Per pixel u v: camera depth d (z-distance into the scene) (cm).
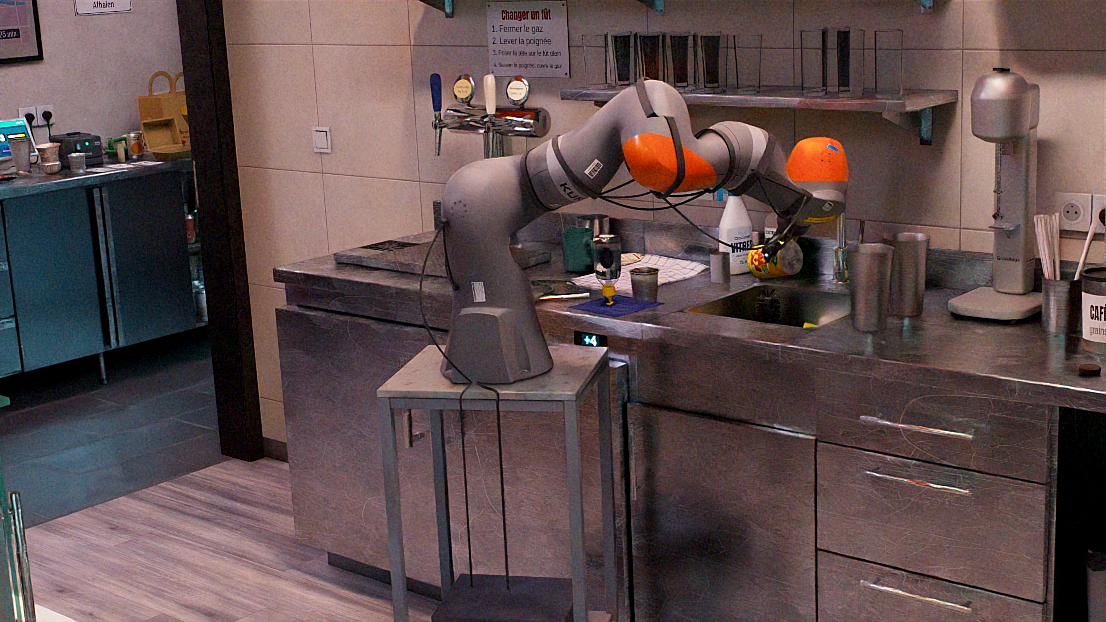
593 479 363.0
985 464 298.5
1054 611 298.6
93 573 454.7
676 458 348.3
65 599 436.9
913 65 360.4
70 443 580.2
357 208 495.7
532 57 434.4
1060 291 317.9
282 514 495.7
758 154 307.0
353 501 422.5
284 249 523.8
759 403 333.1
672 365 346.5
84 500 517.4
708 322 342.2
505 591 348.5
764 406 332.4
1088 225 340.1
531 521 379.2
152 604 430.7
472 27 447.6
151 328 668.3
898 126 366.1
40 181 621.0
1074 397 282.1
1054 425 290.0
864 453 315.8
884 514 315.7
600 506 363.3
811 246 385.8
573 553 319.8
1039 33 339.4
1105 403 278.5
